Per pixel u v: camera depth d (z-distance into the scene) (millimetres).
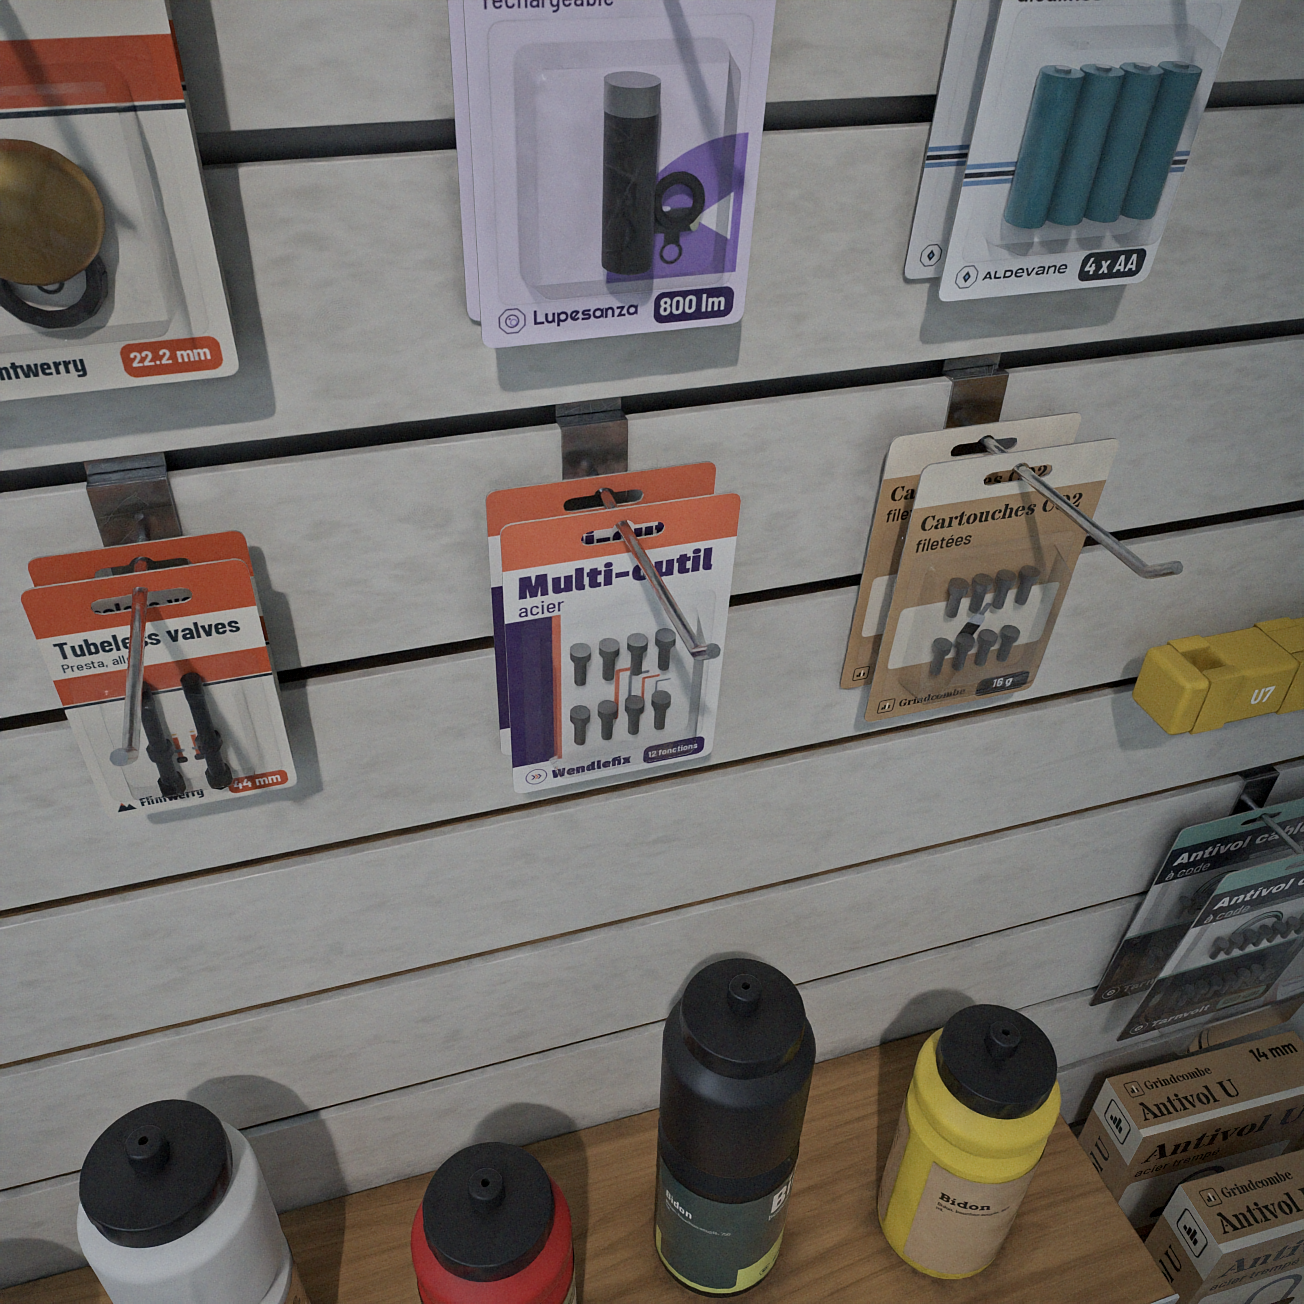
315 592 442
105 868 490
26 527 393
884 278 438
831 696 565
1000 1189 592
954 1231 621
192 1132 483
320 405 399
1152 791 703
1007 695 606
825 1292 652
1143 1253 672
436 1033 627
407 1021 613
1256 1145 905
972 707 603
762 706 554
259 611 422
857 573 523
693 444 455
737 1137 540
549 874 579
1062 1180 707
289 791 496
